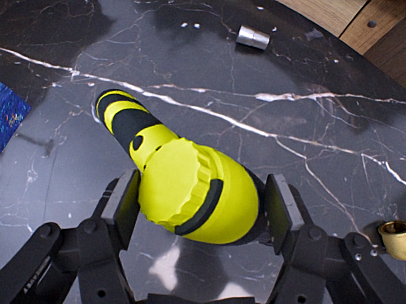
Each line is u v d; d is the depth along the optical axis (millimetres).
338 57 325
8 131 279
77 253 68
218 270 245
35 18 340
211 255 249
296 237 76
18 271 52
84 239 67
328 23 409
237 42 322
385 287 52
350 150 284
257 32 294
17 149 273
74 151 275
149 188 104
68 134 280
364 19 344
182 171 93
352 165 279
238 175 104
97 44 319
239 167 112
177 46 317
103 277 51
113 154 275
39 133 280
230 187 96
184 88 299
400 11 301
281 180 104
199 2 345
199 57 312
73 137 279
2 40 325
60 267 69
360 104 304
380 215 262
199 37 322
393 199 267
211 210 88
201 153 94
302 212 90
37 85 300
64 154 273
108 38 322
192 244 252
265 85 304
